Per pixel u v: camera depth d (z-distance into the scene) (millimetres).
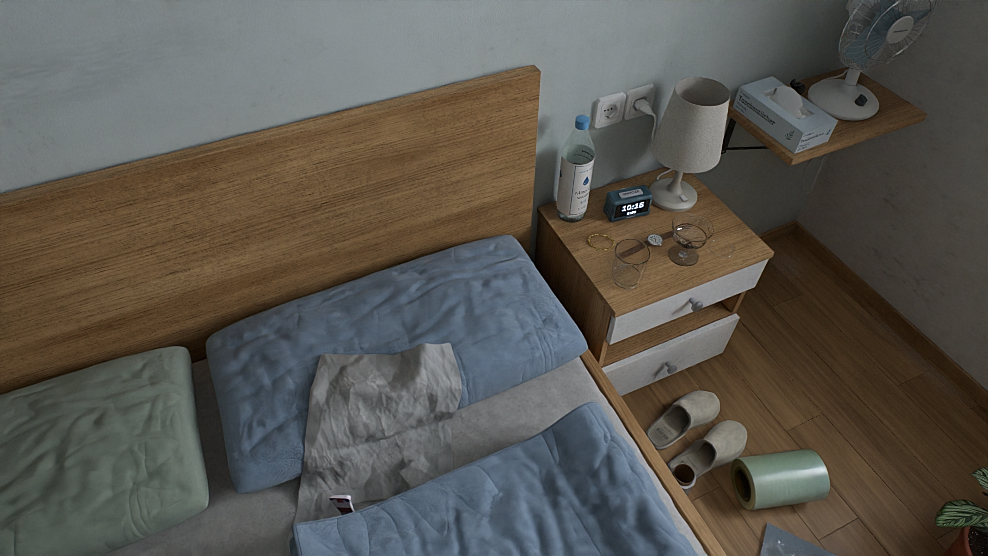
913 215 1886
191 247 1226
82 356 1299
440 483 1104
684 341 1672
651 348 1651
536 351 1277
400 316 1307
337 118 1176
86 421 1145
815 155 1542
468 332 1278
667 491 1299
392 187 1336
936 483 1712
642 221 1595
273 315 1319
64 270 1144
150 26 966
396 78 1209
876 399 1885
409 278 1376
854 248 2124
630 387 1735
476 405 1314
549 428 1157
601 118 1506
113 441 1119
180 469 1115
